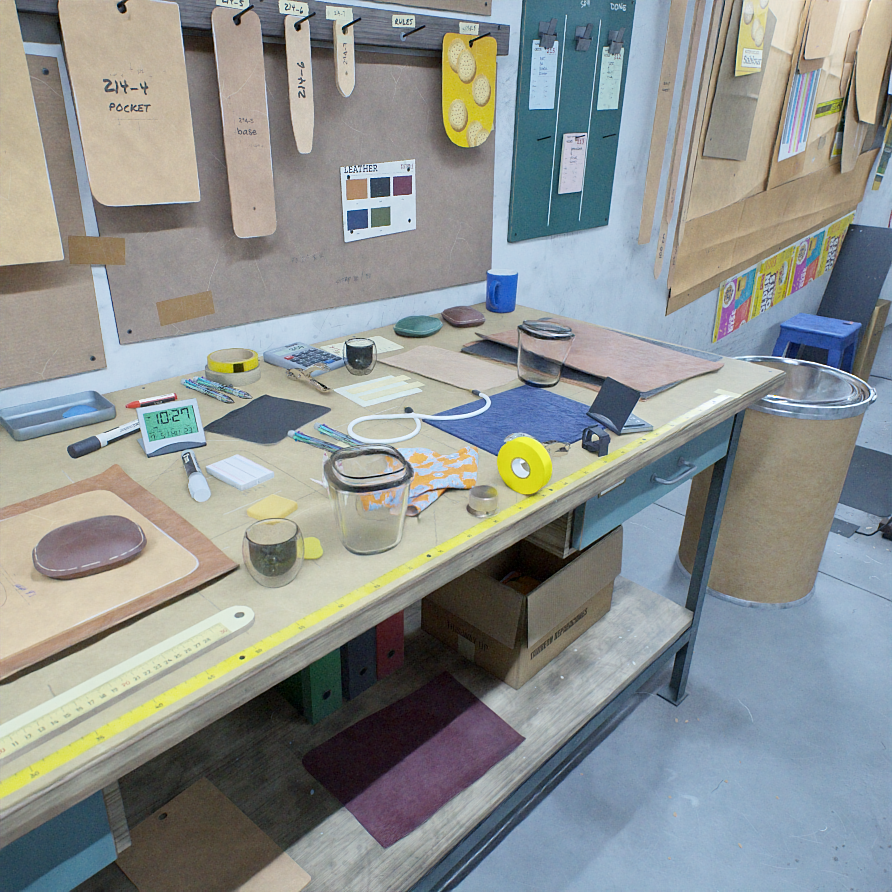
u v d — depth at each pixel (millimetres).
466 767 1348
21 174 1075
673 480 1275
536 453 968
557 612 1524
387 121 1565
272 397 1296
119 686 657
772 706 1860
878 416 3606
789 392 2030
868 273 3748
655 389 1365
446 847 1211
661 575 2354
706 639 2081
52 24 1096
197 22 1192
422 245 1750
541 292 2157
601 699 1512
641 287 2561
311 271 1548
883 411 3666
